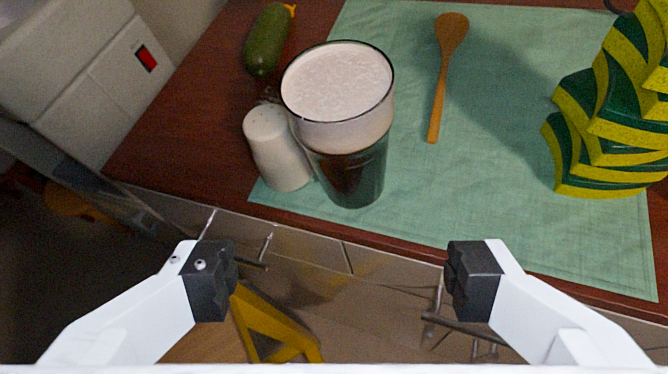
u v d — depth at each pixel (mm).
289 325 742
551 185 340
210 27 567
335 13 538
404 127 403
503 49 444
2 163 1103
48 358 67
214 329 408
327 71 263
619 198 324
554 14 464
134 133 464
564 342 69
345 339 1079
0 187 1491
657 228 307
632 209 317
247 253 583
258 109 331
